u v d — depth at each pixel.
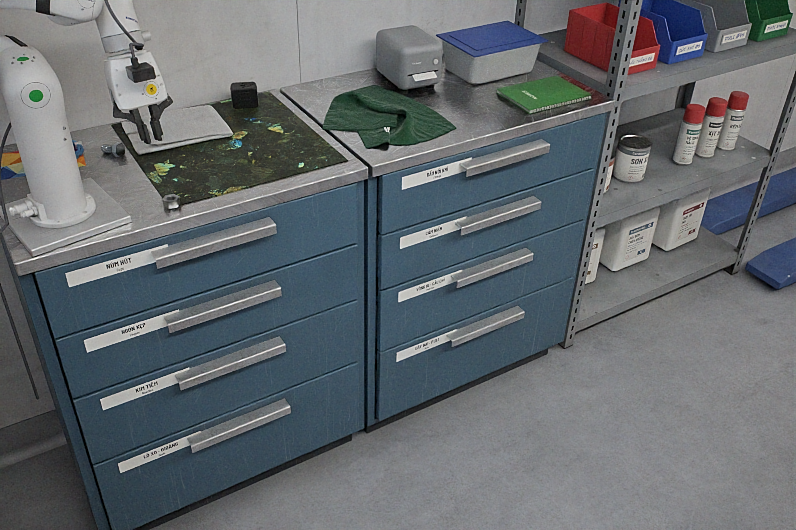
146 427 1.832
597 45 2.278
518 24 2.432
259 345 1.879
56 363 1.636
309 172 1.757
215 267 1.702
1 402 2.177
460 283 2.113
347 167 1.780
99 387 1.703
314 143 1.865
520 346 2.482
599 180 2.339
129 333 1.669
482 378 2.566
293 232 1.766
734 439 2.408
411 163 1.844
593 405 2.510
